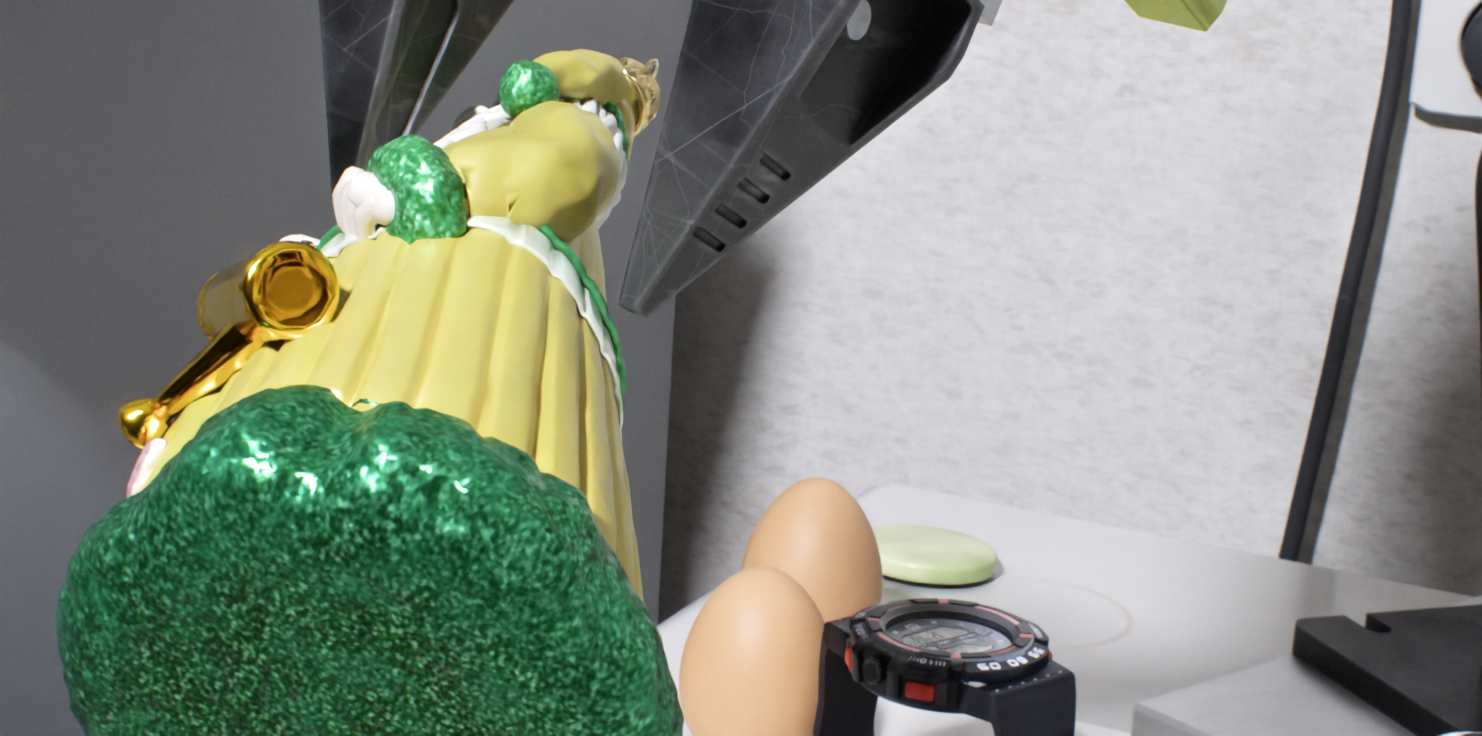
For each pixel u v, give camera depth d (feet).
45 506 2.337
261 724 0.992
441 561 0.924
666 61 3.374
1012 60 3.379
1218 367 3.340
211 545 0.944
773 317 3.614
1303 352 3.285
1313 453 3.220
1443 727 2.203
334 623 0.951
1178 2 1.126
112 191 2.354
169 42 2.396
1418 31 3.100
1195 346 3.348
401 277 1.056
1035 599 2.673
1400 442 3.253
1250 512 3.361
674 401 3.714
